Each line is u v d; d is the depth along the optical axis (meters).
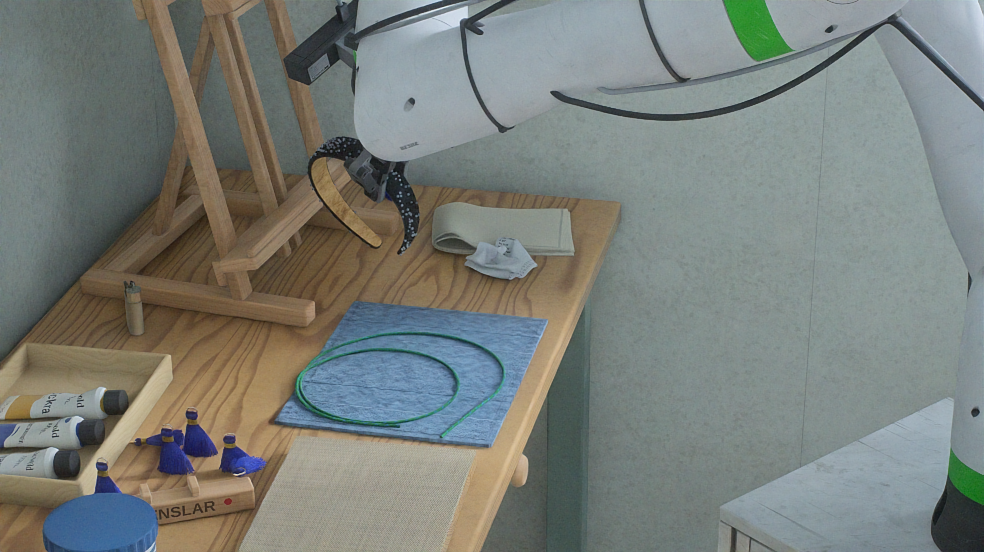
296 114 2.522
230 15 2.303
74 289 2.418
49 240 2.400
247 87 2.401
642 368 2.757
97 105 2.501
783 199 2.614
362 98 1.925
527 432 2.142
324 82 2.686
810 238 2.628
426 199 2.652
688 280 2.689
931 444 2.136
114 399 2.106
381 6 1.962
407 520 1.927
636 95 2.599
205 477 2.034
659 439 2.795
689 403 2.763
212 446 2.070
